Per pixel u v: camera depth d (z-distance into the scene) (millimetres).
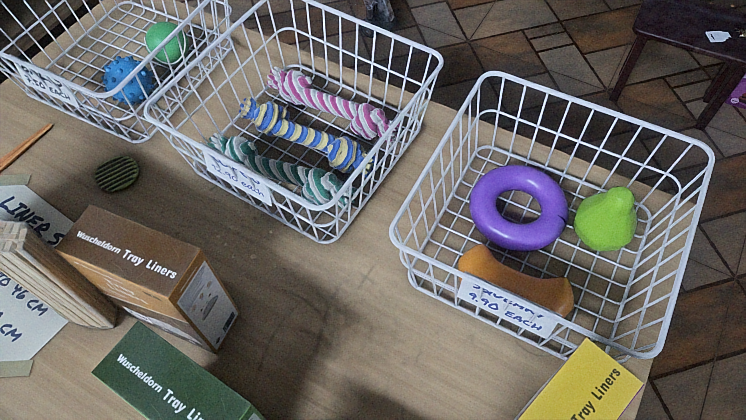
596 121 1802
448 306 658
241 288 677
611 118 1807
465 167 750
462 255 657
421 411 597
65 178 772
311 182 700
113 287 558
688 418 1319
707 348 1406
